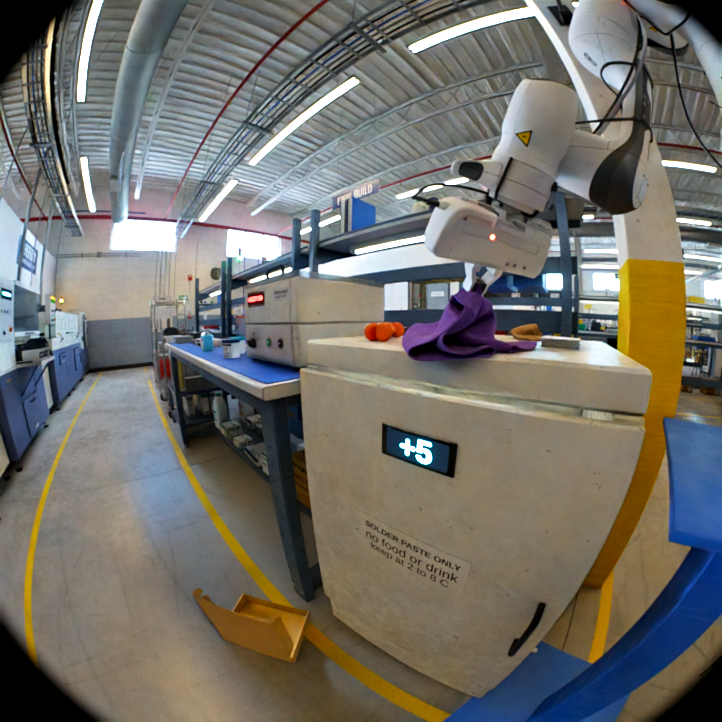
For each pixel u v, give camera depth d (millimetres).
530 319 1047
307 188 6396
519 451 266
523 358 279
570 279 869
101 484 1059
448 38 1308
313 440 516
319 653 502
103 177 3347
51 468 943
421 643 378
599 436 208
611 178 198
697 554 115
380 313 924
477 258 332
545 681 285
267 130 2228
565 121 189
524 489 261
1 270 1021
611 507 192
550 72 1467
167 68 1589
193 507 1147
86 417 1947
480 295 373
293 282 668
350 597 517
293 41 1837
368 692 367
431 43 1385
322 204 7542
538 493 250
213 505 1204
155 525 923
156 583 600
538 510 249
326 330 750
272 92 1688
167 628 426
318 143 4391
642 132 149
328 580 570
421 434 348
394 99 3129
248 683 335
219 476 1500
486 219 285
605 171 201
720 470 114
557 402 253
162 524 948
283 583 789
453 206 283
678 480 140
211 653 402
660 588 395
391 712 294
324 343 495
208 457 1719
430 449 339
